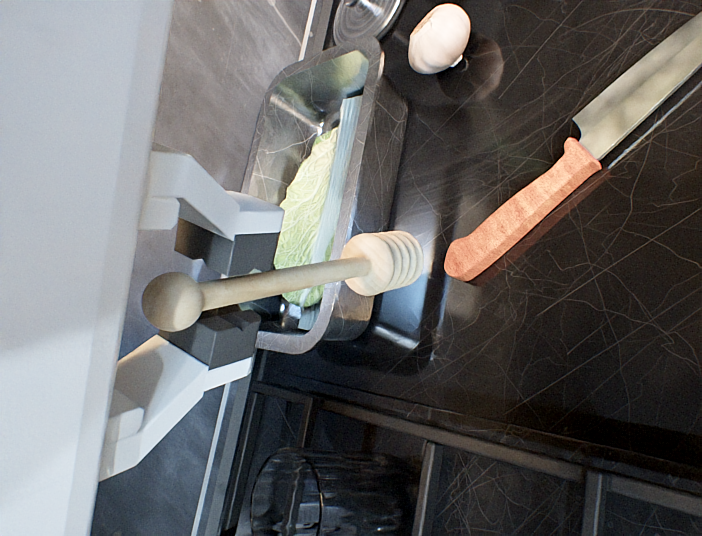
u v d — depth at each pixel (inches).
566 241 14.33
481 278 15.83
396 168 19.10
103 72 2.93
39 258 2.98
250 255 4.94
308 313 19.92
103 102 2.98
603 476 10.59
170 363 5.00
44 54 2.67
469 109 17.85
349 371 18.43
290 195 21.43
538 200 14.53
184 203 4.21
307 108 22.48
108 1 2.83
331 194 20.54
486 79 17.69
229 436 21.66
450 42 17.35
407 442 15.70
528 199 14.74
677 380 11.76
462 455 14.40
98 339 3.46
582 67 15.38
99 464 3.85
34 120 2.73
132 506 19.14
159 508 19.80
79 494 3.74
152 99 3.26
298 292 19.84
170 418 4.71
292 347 16.75
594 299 13.43
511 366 14.47
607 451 12.04
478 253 15.38
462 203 17.02
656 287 12.54
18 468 3.28
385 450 16.15
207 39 21.34
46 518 3.56
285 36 23.91
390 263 7.14
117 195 3.24
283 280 5.71
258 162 21.29
